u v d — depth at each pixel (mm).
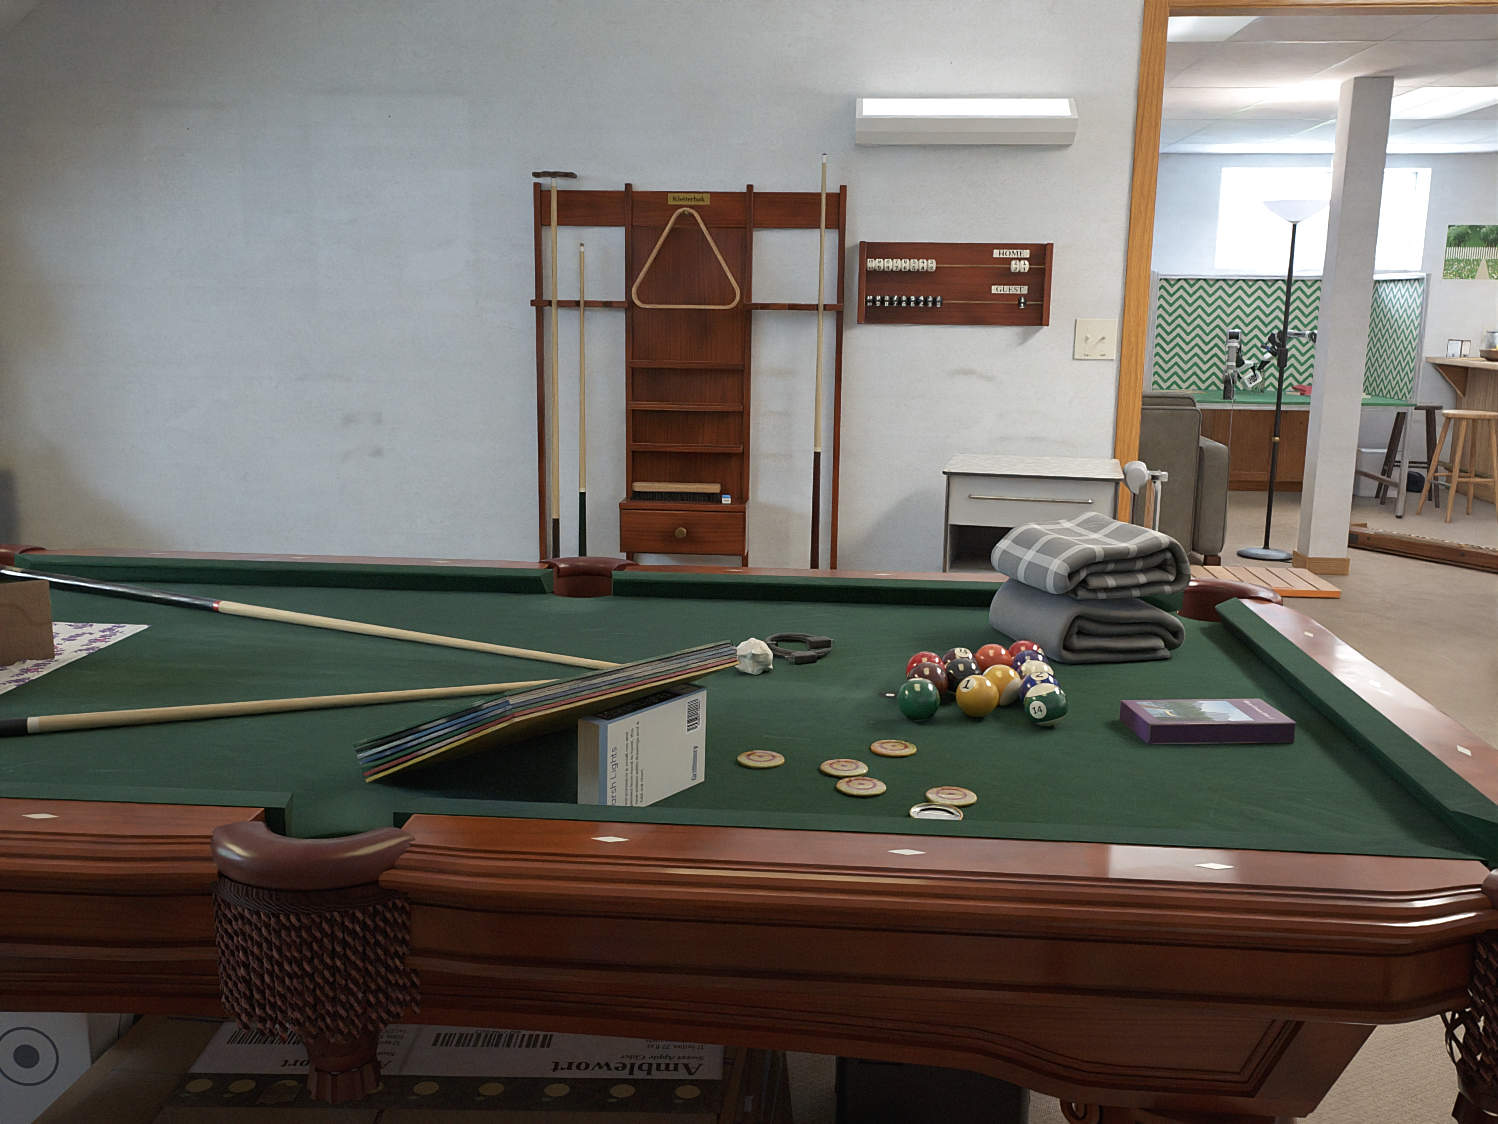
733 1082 1984
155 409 4191
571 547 4171
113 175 4067
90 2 3979
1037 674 1842
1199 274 9260
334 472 4185
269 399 4158
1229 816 1496
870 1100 1917
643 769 1488
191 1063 2003
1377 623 5744
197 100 4008
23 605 2021
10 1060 2048
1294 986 1234
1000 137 3784
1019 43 3805
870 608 2467
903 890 1230
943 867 1250
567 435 4108
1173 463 6750
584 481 4048
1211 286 9297
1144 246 3867
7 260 4140
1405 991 1232
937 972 1258
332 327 4102
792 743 1717
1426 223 9628
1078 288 3914
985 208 3893
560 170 3964
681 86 3895
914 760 1661
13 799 1388
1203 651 2198
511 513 4166
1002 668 1870
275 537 4238
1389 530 8093
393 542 4212
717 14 3852
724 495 4001
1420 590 6416
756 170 3922
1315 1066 1469
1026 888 1227
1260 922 1196
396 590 2561
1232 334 8533
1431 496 9301
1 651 2011
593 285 4019
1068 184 3864
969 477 3528
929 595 2477
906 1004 1482
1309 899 1212
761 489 4093
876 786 1554
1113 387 3958
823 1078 2350
